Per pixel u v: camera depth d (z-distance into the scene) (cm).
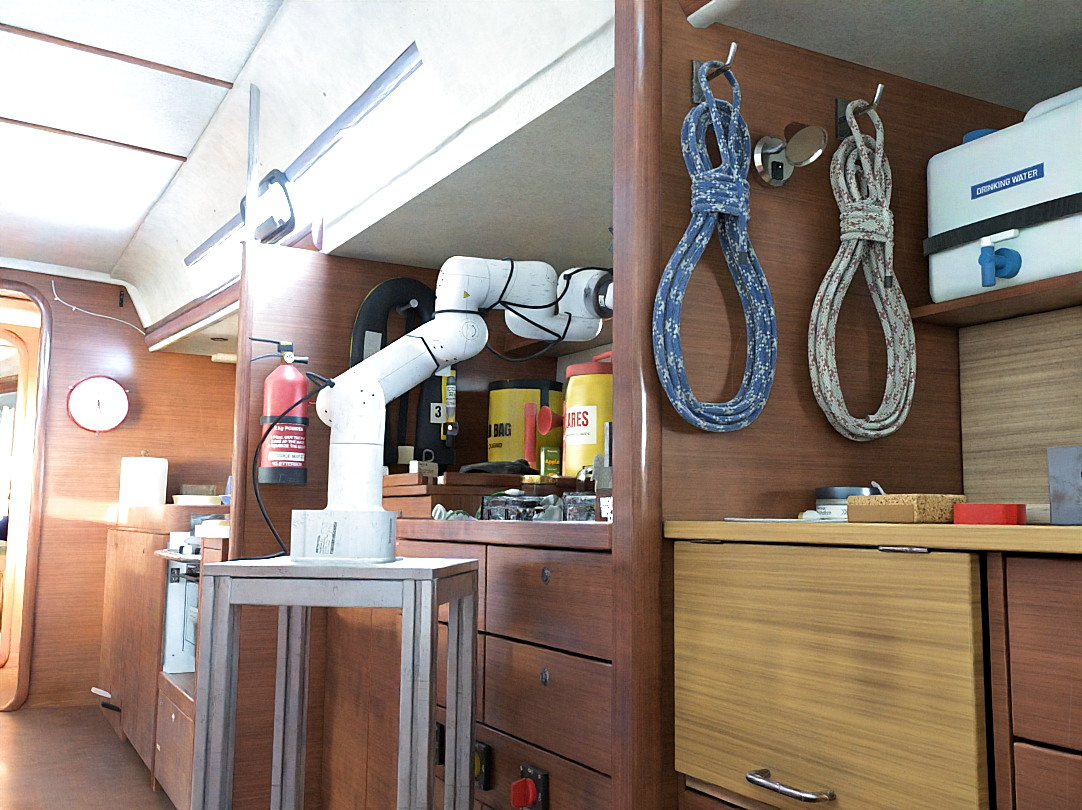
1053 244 135.7
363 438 151.8
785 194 145.9
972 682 89.9
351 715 250.1
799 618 108.8
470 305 162.2
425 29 207.4
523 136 187.8
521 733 156.6
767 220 143.9
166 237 422.0
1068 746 83.6
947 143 163.0
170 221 404.1
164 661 339.3
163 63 274.0
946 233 149.7
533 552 156.6
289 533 270.4
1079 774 82.6
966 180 148.3
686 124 134.1
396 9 211.5
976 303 143.7
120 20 252.0
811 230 147.7
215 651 139.4
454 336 160.2
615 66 138.0
